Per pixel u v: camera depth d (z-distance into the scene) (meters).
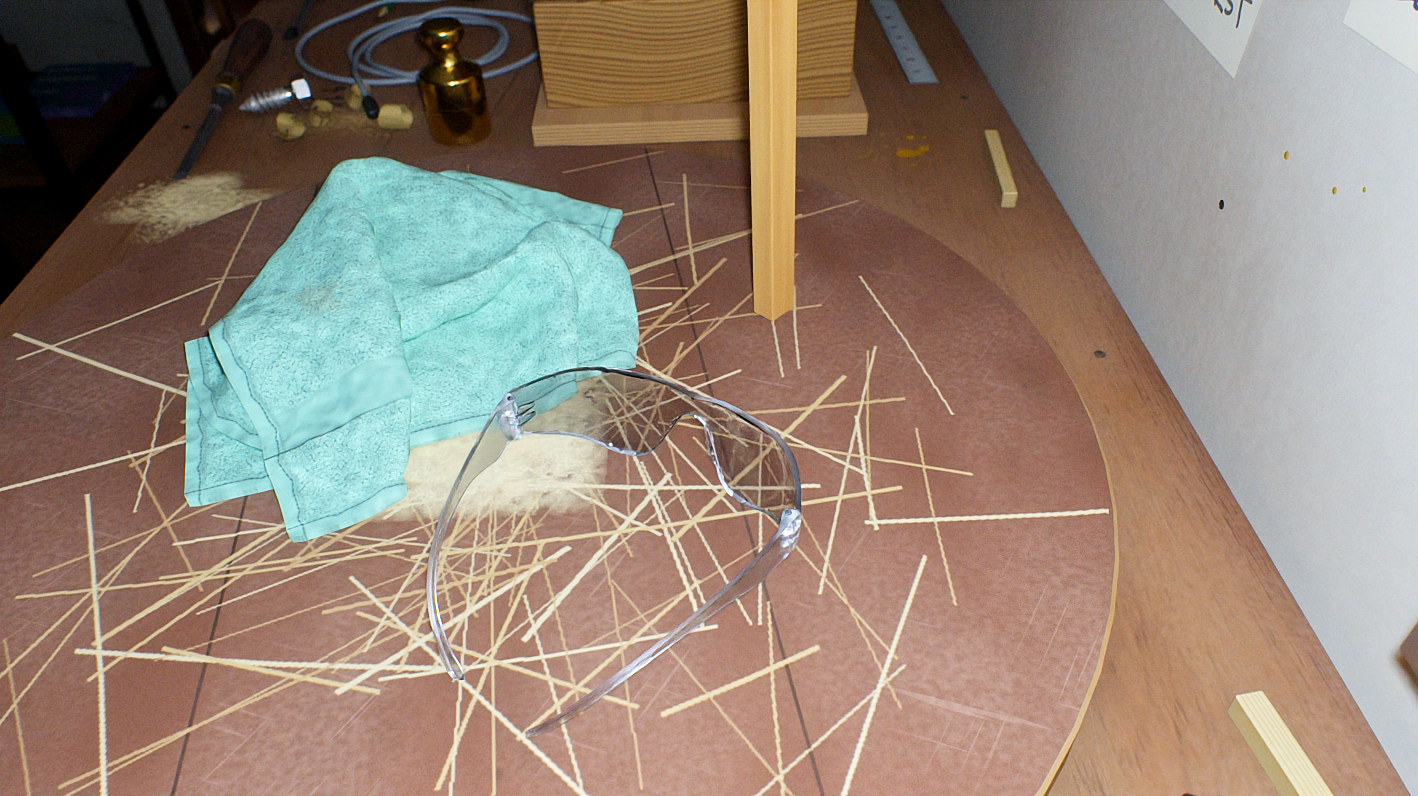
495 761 0.366
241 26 0.913
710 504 0.460
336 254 0.532
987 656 0.393
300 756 0.369
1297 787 0.362
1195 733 0.392
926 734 0.368
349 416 0.479
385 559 0.441
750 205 0.657
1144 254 0.597
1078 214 0.696
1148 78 0.582
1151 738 0.391
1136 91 0.599
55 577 0.435
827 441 0.490
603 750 0.368
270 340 0.493
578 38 0.750
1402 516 0.386
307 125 0.813
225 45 0.947
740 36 0.754
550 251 0.539
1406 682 0.388
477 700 0.386
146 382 0.534
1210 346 0.525
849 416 0.503
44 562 0.441
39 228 2.442
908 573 0.426
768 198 0.512
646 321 0.569
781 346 0.547
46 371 0.541
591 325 0.552
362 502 0.458
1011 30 0.822
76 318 0.576
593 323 0.553
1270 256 0.467
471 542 0.447
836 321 0.562
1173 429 0.522
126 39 2.817
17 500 0.470
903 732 0.369
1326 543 0.434
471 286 0.530
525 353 0.526
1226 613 0.434
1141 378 0.554
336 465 0.469
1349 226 0.410
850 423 0.499
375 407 0.478
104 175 2.640
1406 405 0.381
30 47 2.821
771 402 0.513
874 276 0.593
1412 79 0.371
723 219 0.646
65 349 0.555
